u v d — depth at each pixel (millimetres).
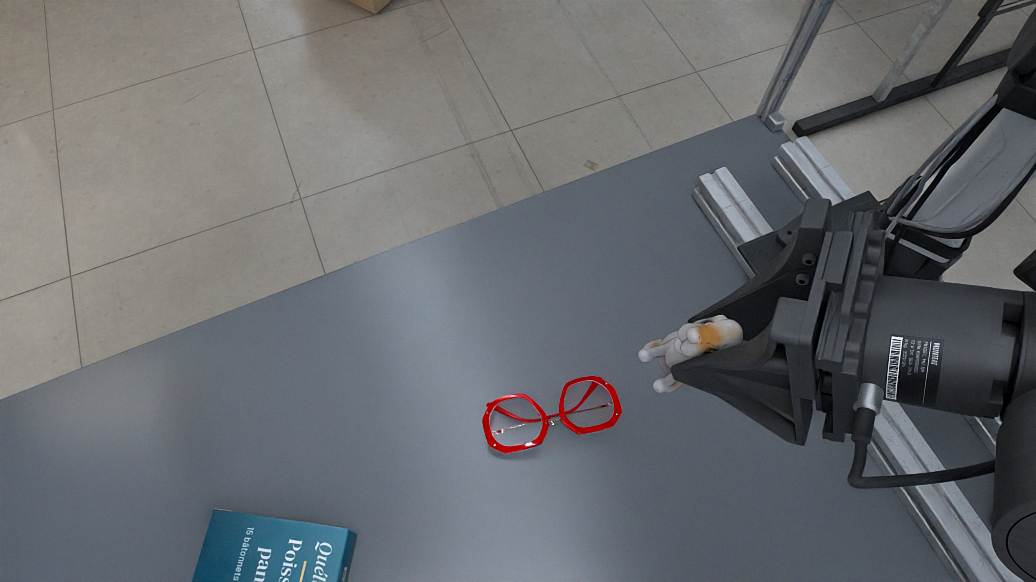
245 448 690
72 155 1782
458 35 2004
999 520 212
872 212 627
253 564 600
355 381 725
